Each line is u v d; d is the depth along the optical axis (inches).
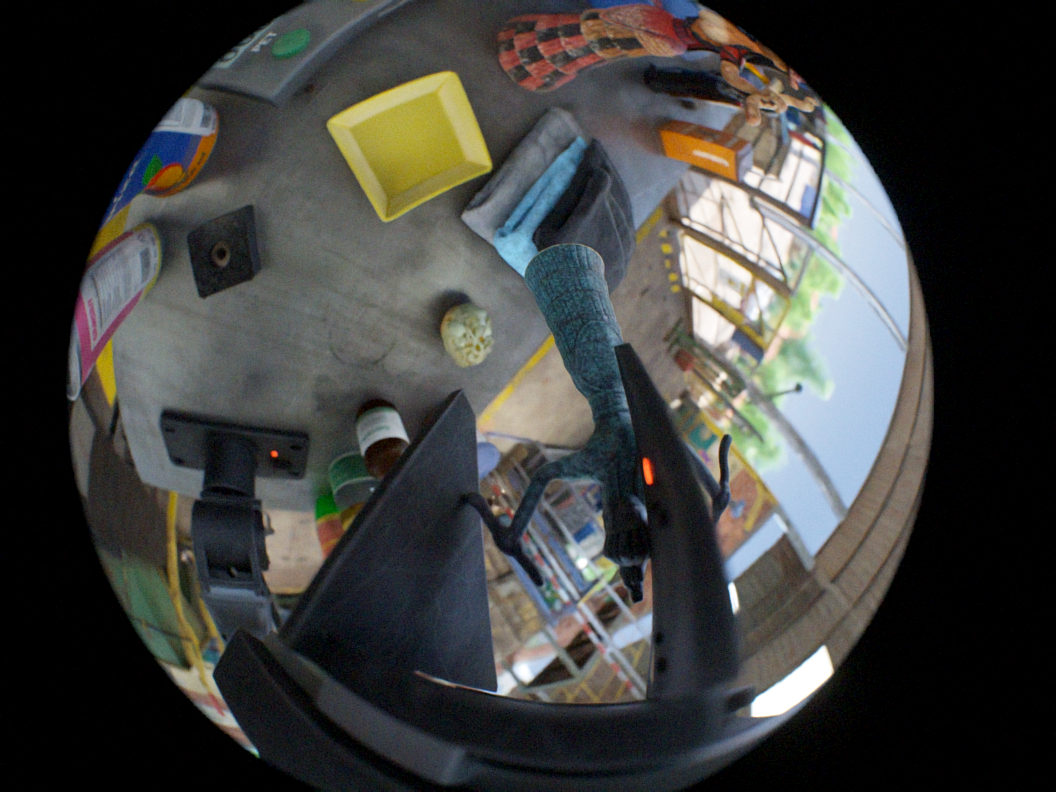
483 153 5.48
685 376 173.42
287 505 11.27
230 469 6.02
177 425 4.83
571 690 222.56
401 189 5.67
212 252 3.39
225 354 5.56
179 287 3.28
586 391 3.21
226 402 6.38
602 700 190.51
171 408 4.65
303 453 9.41
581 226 6.58
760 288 415.48
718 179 31.94
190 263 3.22
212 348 5.12
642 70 4.24
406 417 11.94
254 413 7.40
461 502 2.74
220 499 5.23
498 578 98.17
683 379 175.46
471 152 5.56
